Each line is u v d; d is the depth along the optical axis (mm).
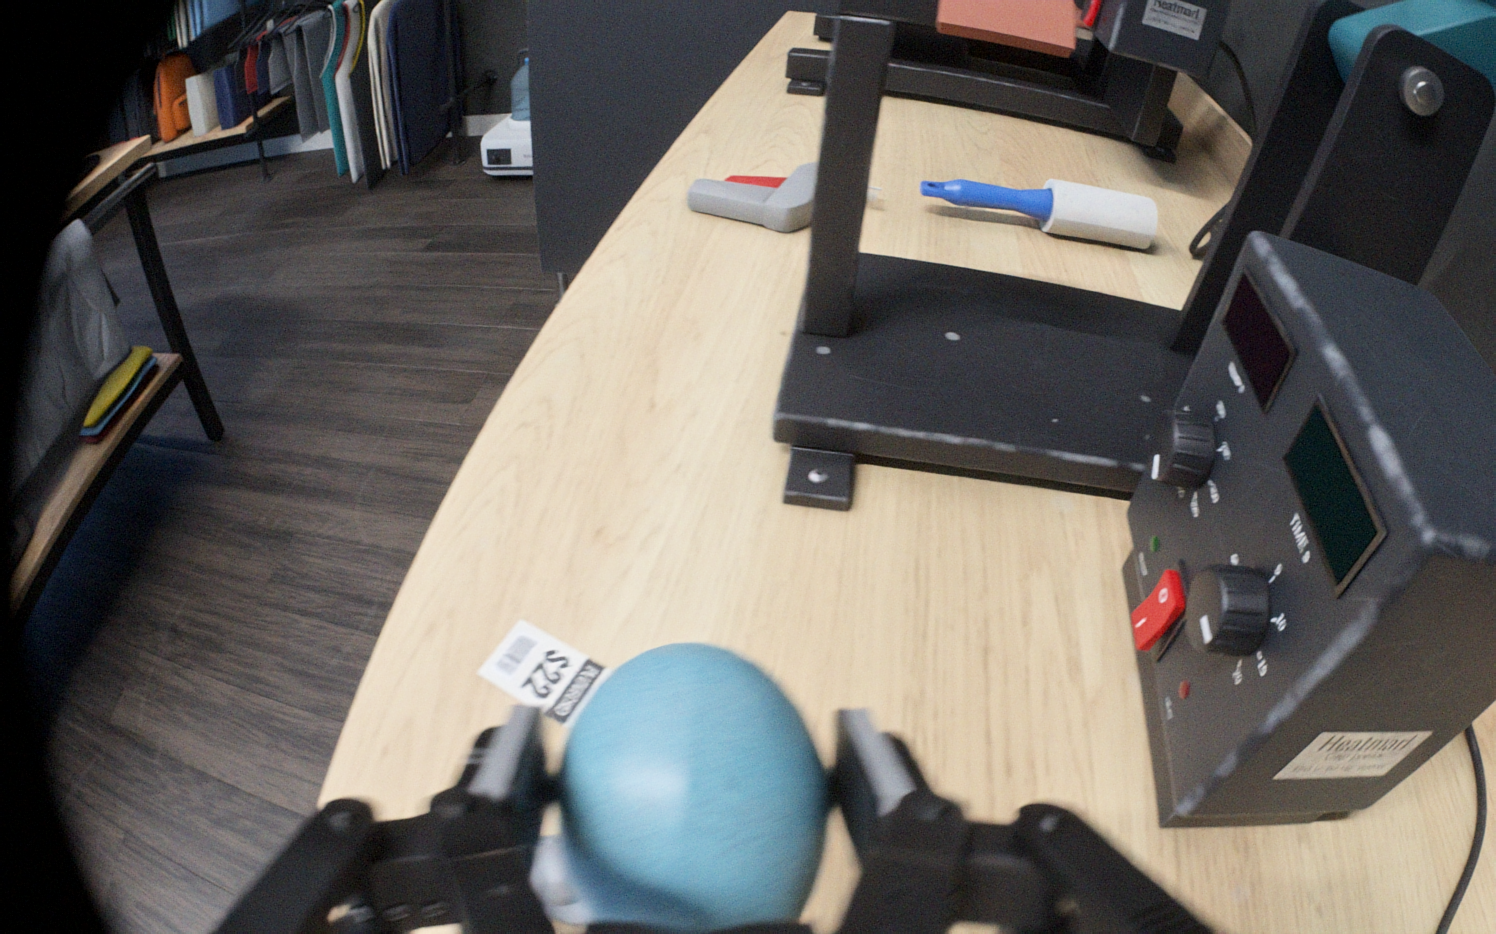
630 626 368
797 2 1326
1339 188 362
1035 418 465
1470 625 200
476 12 2250
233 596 1149
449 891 78
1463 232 528
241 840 864
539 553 387
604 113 1495
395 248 2008
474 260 1988
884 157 785
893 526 435
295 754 994
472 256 2002
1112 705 377
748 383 499
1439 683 225
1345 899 313
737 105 857
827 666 371
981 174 790
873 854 100
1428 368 240
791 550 414
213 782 907
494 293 1884
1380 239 380
